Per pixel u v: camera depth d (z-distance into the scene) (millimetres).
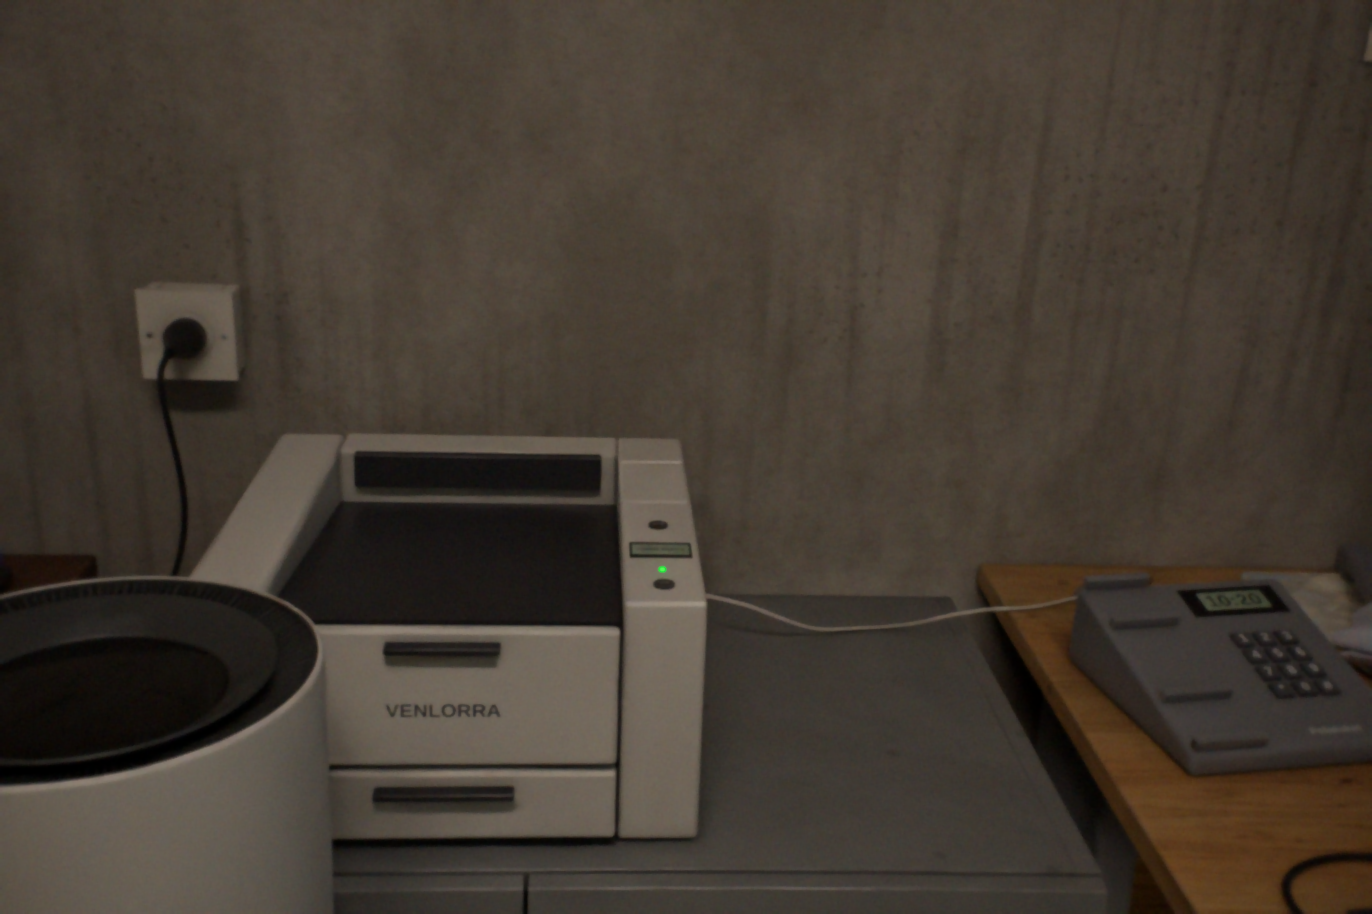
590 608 1071
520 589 1110
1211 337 1471
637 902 1065
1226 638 1265
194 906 748
